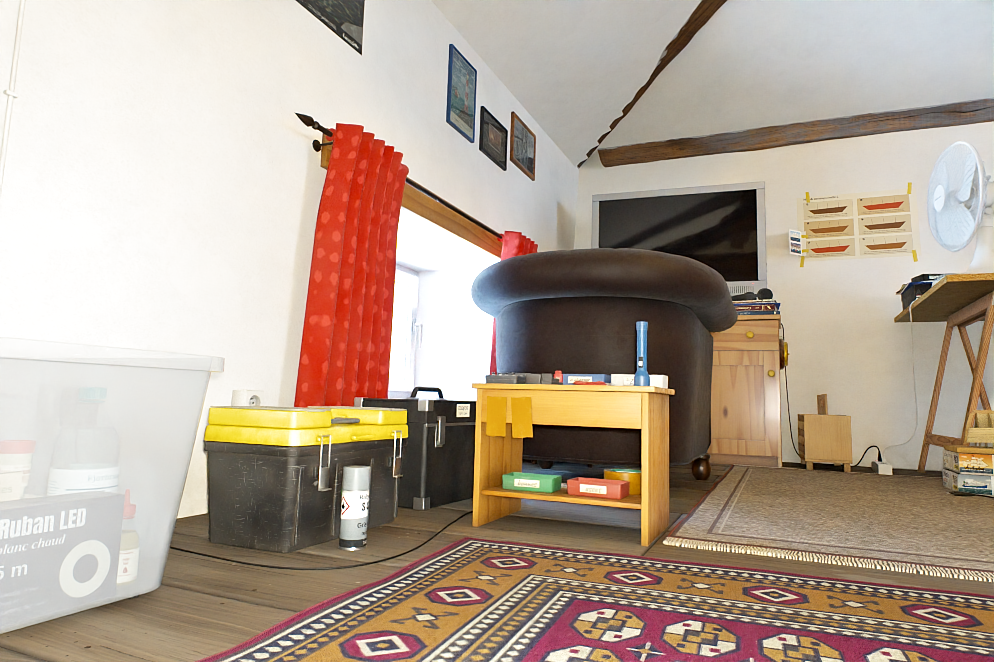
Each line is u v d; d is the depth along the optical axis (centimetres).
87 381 127.8
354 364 189.8
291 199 182.4
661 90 381.8
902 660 73.0
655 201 372.1
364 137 190.8
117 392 133.5
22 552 74.9
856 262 361.2
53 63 123.1
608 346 202.6
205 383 153.8
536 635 77.2
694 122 403.1
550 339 210.0
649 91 383.9
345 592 90.9
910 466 325.9
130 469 109.7
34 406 118.6
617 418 136.6
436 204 255.1
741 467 301.3
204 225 154.6
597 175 439.7
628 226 375.6
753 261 350.4
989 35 317.5
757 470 289.4
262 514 118.5
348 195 184.6
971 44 323.6
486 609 86.4
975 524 164.6
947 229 256.2
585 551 121.2
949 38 322.2
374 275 197.2
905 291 328.3
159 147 143.8
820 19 322.3
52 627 77.4
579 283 199.9
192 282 151.1
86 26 129.1
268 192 174.2
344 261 187.3
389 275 207.0
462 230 275.5
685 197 366.7
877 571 115.9
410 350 316.6
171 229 146.2
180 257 148.2
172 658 69.5
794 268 373.4
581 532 143.2
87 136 128.8
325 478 121.9
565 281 201.4
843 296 359.2
